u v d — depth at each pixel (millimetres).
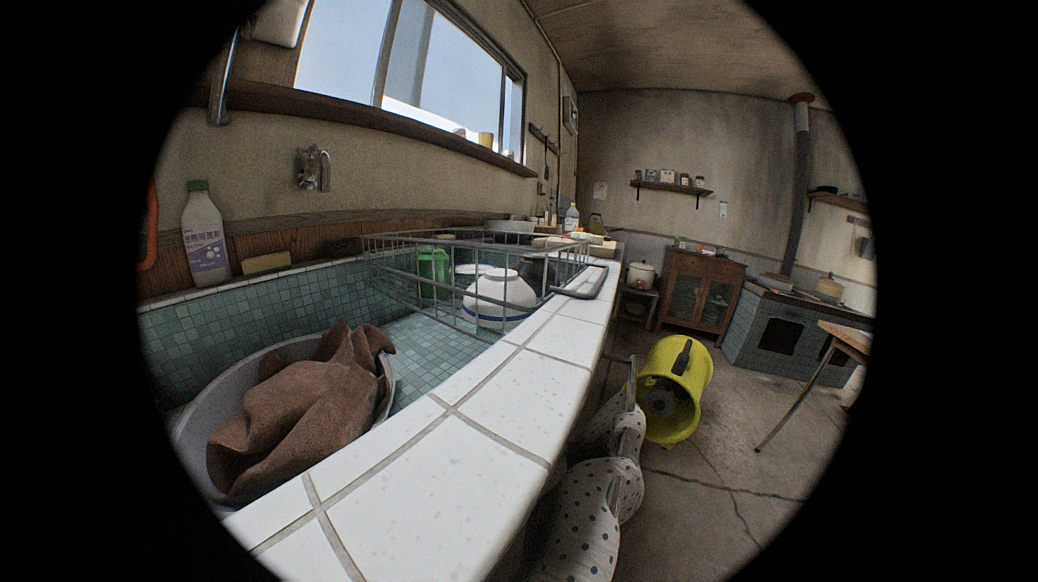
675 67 924
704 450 534
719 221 1356
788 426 427
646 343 1481
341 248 385
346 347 233
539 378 96
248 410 88
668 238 1701
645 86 1316
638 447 142
